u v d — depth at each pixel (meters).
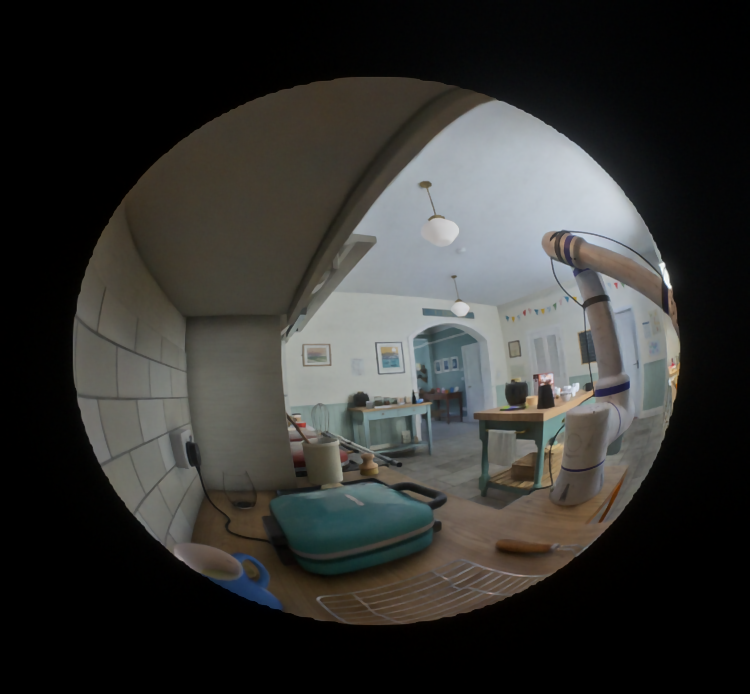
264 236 0.338
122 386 0.228
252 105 0.074
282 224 0.316
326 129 0.152
